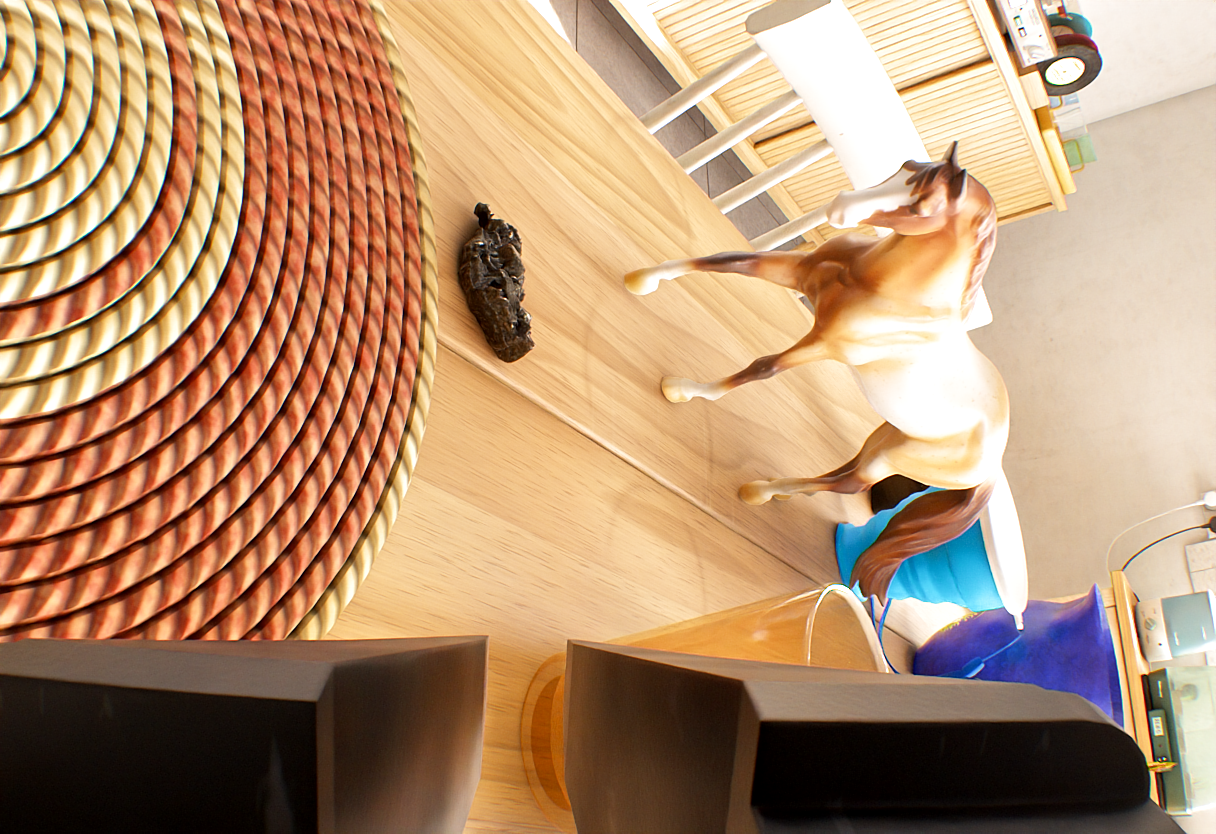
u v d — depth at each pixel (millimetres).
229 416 242
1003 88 2262
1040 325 2860
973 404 427
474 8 392
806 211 2682
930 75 2262
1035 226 2971
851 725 66
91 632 197
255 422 248
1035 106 2370
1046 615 634
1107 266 2811
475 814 290
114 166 228
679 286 495
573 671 128
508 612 326
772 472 541
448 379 327
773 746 66
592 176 444
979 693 72
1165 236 2746
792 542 543
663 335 467
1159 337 2664
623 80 2393
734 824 71
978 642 642
